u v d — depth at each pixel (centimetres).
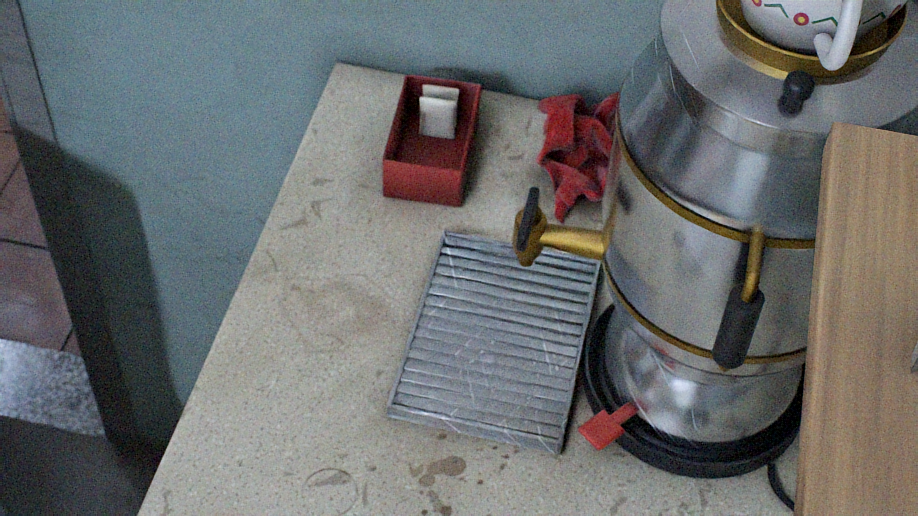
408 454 109.2
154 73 147.7
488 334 115.6
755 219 84.0
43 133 159.3
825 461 49.5
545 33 130.8
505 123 134.2
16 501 205.7
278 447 109.2
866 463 49.5
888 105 80.8
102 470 209.7
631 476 108.7
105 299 183.5
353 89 136.5
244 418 110.8
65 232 173.4
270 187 157.7
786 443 109.4
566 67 133.4
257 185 158.0
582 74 133.7
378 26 135.0
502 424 109.8
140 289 179.8
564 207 126.0
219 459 108.3
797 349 95.5
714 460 107.7
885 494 48.7
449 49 135.2
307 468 108.0
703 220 85.5
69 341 225.2
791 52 81.6
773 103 80.3
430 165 129.7
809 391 52.1
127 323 186.8
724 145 82.9
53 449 211.7
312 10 135.5
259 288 119.6
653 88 87.0
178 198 163.2
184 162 157.9
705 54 82.5
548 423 110.0
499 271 120.1
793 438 110.5
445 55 135.9
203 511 105.2
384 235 124.2
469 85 130.5
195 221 165.9
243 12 137.8
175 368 192.8
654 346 98.9
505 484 107.8
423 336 115.2
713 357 87.9
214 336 184.3
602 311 119.5
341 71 138.2
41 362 222.2
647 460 109.0
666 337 96.5
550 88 136.0
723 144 83.0
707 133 83.4
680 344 96.1
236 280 173.3
